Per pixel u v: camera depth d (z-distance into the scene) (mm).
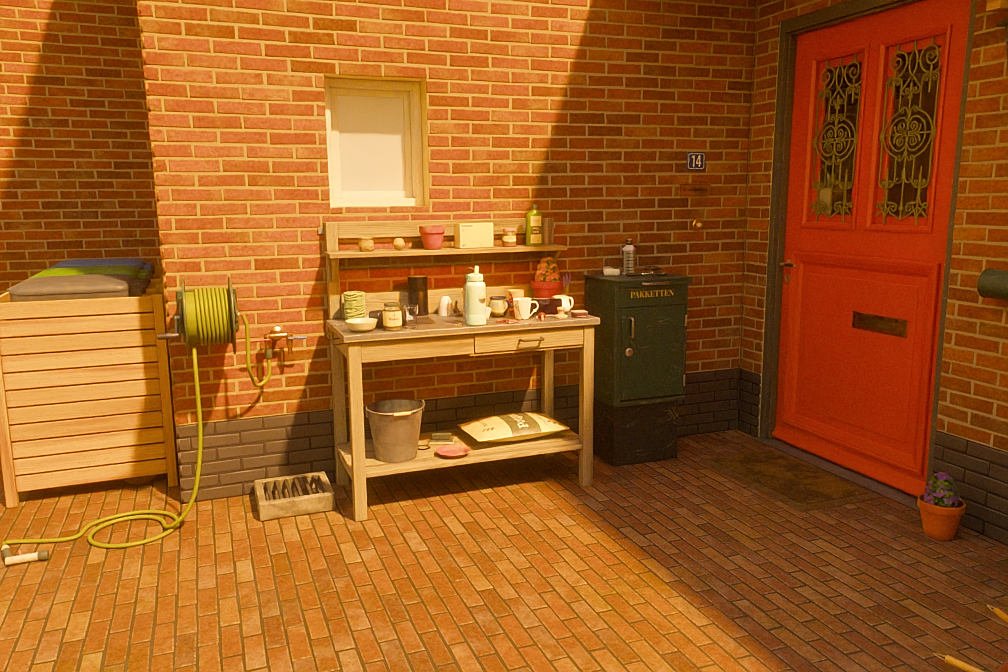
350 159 4108
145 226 5556
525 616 2832
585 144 4348
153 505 3889
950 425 3591
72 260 5177
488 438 3934
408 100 4157
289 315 3932
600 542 3425
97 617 2874
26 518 3760
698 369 4850
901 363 3928
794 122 4488
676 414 4444
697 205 4663
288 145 3808
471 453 3904
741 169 4730
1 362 3786
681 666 2536
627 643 2666
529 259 4342
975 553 3319
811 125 4365
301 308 3949
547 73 4209
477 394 4359
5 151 5205
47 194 5323
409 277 3948
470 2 4006
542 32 4166
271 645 2674
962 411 3531
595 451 4541
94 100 5333
